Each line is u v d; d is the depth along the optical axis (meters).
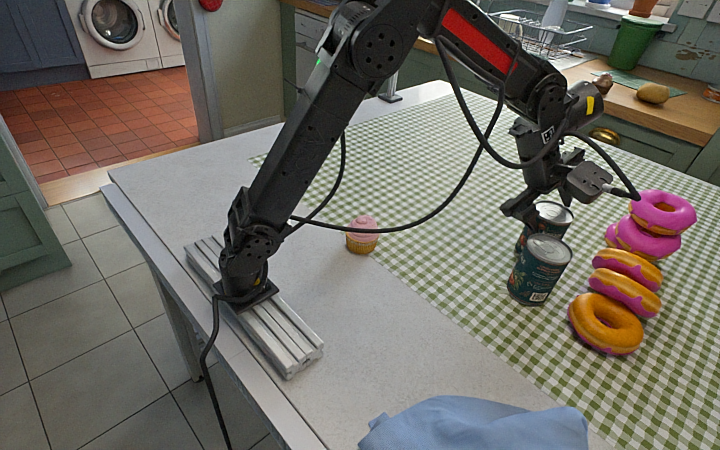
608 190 0.511
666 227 0.659
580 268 0.709
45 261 1.613
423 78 1.736
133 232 0.686
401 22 0.356
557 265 0.563
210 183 0.817
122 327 1.482
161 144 2.570
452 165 0.967
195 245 0.634
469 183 0.907
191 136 2.690
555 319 0.610
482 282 0.659
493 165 0.986
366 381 0.503
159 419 1.236
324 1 2.097
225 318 0.559
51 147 2.425
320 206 0.575
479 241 0.744
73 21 3.009
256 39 2.292
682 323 0.627
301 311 0.580
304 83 2.366
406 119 1.162
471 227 0.775
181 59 3.695
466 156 1.011
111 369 1.350
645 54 1.591
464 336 0.571
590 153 1.090
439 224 0.775
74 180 2.175
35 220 1.444
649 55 1.583
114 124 2.728
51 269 1.647
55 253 1.624
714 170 1.105
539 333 0.586
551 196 0.894
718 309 0.658
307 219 0.554
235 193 0.798
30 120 2.668
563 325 0.602
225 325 0.553
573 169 0.538
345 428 0.455
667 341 0.596
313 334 0.515
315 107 0.397
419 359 0.535
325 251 0.686
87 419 1.217
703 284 0.704
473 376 0.522
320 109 0.399
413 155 0.990
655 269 0.601
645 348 0.582
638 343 0.549
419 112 1.213
